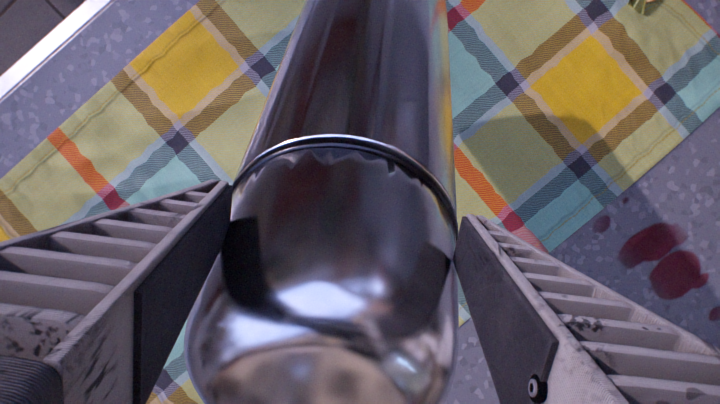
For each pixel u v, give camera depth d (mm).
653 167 385
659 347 79
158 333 78
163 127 385
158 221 96
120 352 66
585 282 94
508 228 386
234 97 384
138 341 71
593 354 70
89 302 66
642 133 384
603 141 384
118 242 81
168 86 384
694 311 388
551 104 383
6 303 66
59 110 385
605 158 384
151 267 75
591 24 379
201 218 99
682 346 78
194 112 384
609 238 387
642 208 386
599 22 377
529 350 79
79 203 386
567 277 99
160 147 385
